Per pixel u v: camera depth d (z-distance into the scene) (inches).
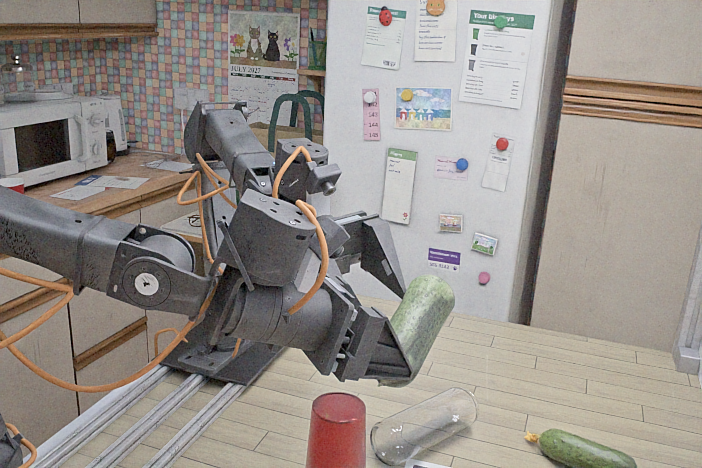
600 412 43.55
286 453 38.00
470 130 62.94
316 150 32.98
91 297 83.00
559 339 53.40
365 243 32.35
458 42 61.10
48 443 37.83
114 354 88.95
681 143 65.65
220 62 99.28
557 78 73.22
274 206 23.12
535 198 72.25
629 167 68.19
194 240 87.00
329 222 24.95
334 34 65.55
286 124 97.38
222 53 98.73
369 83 65.55
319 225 23.24
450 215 65.71
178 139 106.17
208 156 43.93
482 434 40.66
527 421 42.21
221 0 96.37
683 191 66.80
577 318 74.75
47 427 79.46
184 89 101.60
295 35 93.02
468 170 64.10
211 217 43.91
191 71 101.70
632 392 46.12
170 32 101.24
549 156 79.55
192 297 22.71
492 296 66.72
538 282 75.37
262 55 95.88
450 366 48.45
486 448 39.34
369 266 32.51
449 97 62.83
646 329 72.07
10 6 76.98
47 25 82.09
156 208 92.20
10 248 22.38
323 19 91.12
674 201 67.39
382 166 67.46
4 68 82.04
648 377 48.21
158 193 92.66
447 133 63.89
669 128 65.71
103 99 100.67
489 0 59.01
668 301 70.34
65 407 81.82
